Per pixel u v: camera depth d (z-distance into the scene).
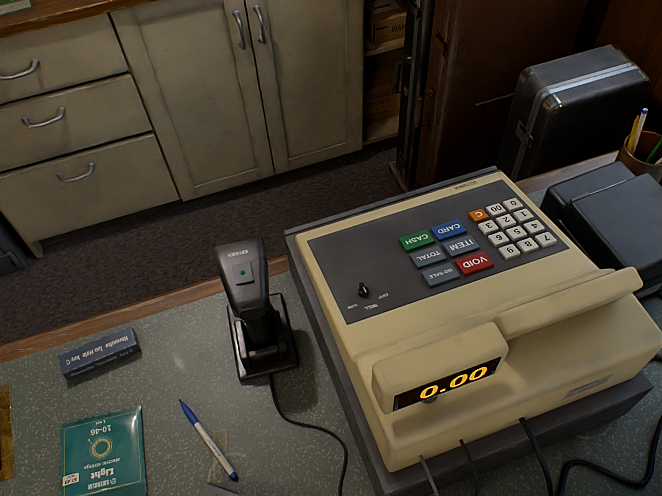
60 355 0.877
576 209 0.858
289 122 2.033
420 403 0.631
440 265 0.779
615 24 1.591
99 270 2.103
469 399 0.631
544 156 1.424
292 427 0.829
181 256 2.123
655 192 0.867
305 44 1.807
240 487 0.786
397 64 1.785
